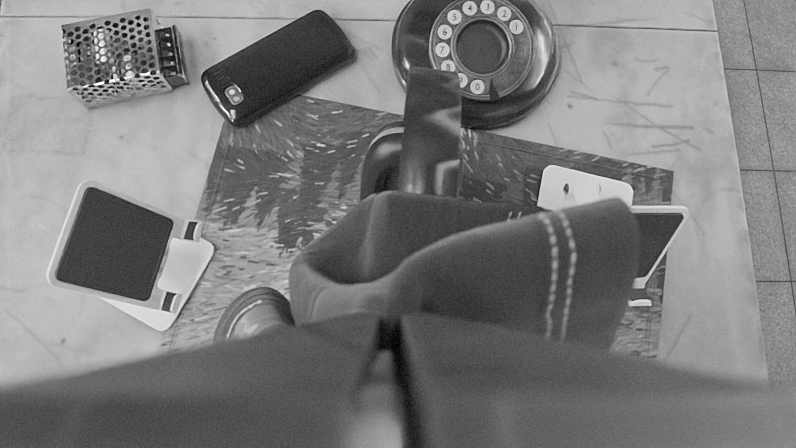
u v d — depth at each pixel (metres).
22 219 0.419
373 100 0.452
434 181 0.233
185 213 0.425
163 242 0.371
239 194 0.426
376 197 0.266
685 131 0.457
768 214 1.421
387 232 0.226
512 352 0.055
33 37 0.453
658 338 0.414
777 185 1.441
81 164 0.430
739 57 1.523
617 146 0.451
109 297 0.341
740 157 1.455
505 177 0.438
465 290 0.125
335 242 0.267
